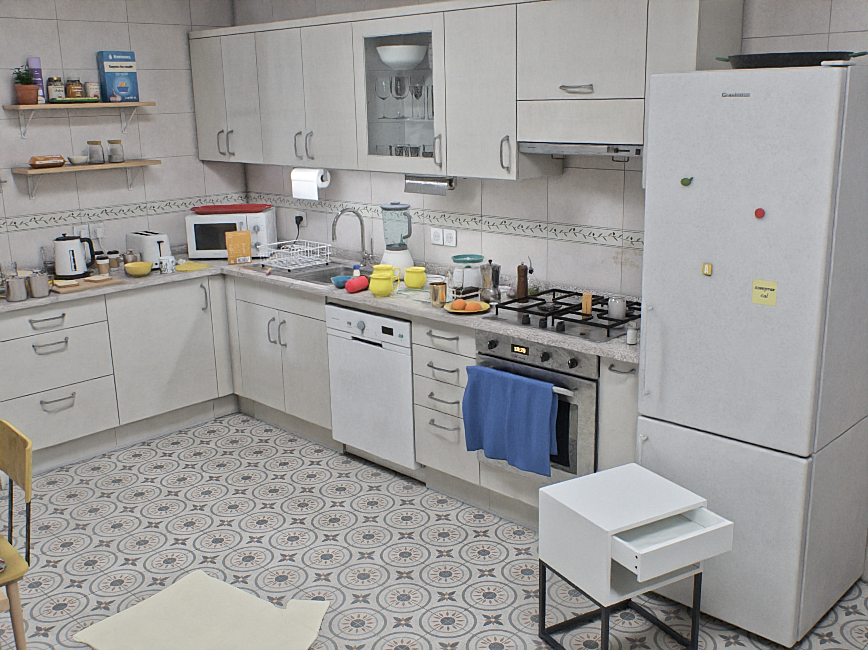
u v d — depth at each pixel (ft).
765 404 9.129
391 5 14.749
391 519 12.854
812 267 8.522
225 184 18.321
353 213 16.438
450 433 12.945
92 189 16.338
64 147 15.855
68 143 15.894
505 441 11.836
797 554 9.206
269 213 17.201
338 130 14.634
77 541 12.422
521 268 12.838
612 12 10.712
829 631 9.985
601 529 8.677
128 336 15.252
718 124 8.906
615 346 10.676
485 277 12.849
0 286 15.000
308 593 10.990
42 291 14.058
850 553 10.424
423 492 13.699
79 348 14.661
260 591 11.060
